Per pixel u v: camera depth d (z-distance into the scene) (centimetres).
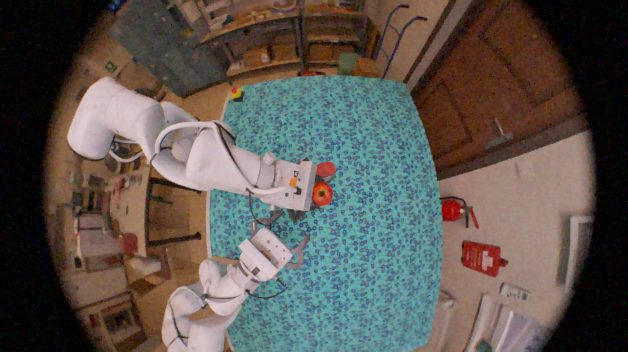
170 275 77.6
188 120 32.4
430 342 47.1
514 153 26.4
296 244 56.6
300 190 23.0
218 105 162.2
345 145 64.7
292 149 64.6
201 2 54.4
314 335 46.9
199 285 32.9
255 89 73.5
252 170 18.9
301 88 72.3
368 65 112.4
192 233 127.8
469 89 52.0
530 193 19.8
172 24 46.7
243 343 44.3
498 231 35.0
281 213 33.1
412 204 59.0
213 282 21.7
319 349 44.7
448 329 41.0
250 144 65.6
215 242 56.4
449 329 40.7
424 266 52.8
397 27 80.1
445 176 75.7
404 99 71.1
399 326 46.2
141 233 56.5
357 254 55.4
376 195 60.1
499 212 35.8
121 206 60.3
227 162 15.2
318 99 70.3
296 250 29.2
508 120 31.8
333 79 73.7
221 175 15.5
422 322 45.5
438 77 75.8
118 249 76.5
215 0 60.3
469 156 65.8
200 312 106.1
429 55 66.1
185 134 32.8
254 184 19.7
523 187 23.3
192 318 102.4
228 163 15.2
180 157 32.8
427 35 54.3
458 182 65.0
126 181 61.7
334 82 73.1
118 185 59.7
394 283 51.9
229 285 21.1
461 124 67.9
